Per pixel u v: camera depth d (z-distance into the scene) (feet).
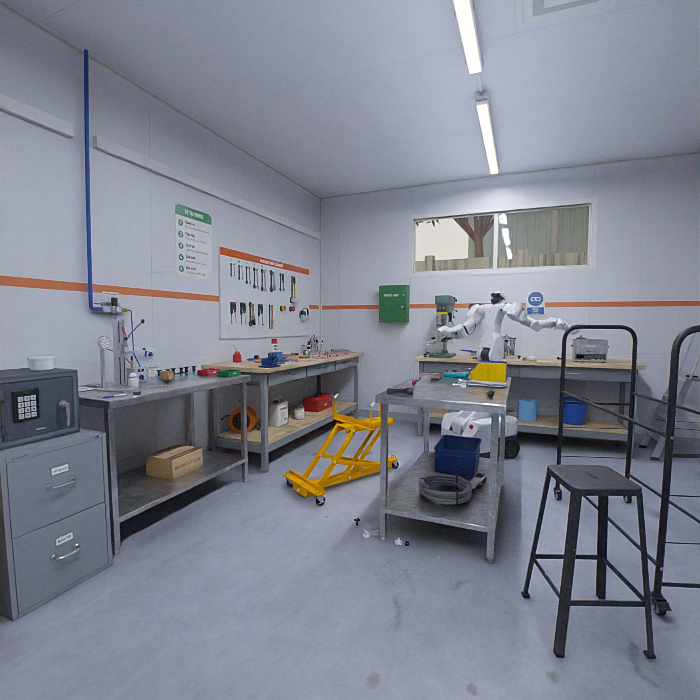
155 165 9.884
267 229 14.565
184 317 11.107
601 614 5.663
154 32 7.683
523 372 13.585
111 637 5.201
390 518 8.624
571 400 14.117
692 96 9.627
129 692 4.399
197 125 11.265
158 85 9.462
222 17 7.323
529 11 7.046
